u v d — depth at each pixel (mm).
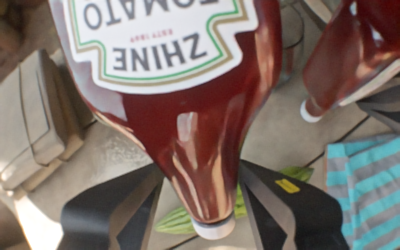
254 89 78
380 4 84
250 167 120
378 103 150
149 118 87
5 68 1176
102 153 307
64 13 65
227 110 84
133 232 102
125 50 71
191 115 85
